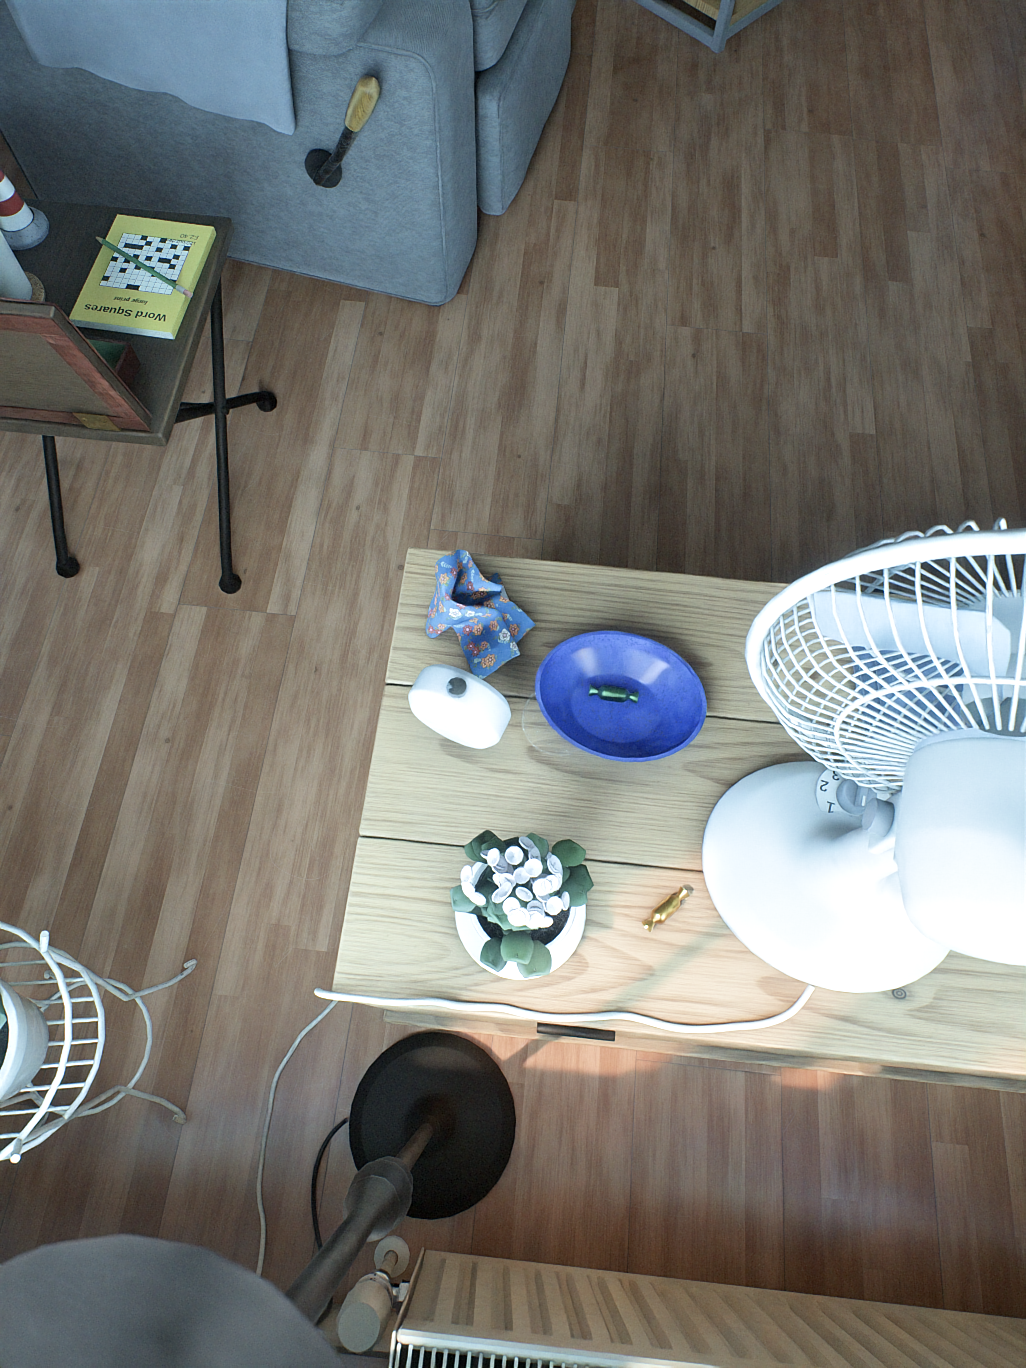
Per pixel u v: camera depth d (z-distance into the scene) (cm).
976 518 148.7
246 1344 17.8
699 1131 111.4
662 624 89.4
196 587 140.6
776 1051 91.9
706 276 169.5
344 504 147.4
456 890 65.8
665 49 196.4
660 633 89.0
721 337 163.5
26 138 148.6
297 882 122.6
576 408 156.3
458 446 152.5
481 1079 111.1
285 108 124.1
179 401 108.9
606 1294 85.5
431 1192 106.0
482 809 81.5
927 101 191.2
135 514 145.8
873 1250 106.6
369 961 76.0
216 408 128.1
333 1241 42.7
